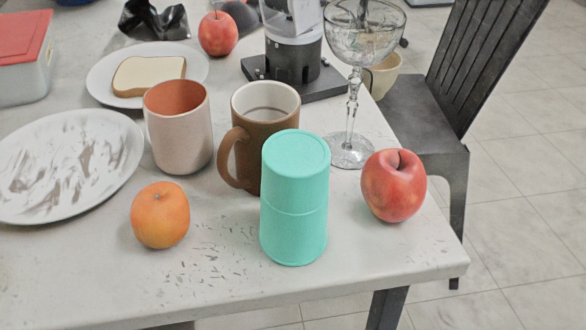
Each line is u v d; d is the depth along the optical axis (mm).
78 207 436
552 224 1457
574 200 1545
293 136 381
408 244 418
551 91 2129
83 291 377
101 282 384
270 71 624
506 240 1403
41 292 376
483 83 994
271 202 366
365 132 560
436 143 1054
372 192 418
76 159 507
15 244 417
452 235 427
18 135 524
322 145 370
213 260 403
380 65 1247
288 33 579
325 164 350
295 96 444
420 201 412
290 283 384
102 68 662
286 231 373
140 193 404
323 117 587
